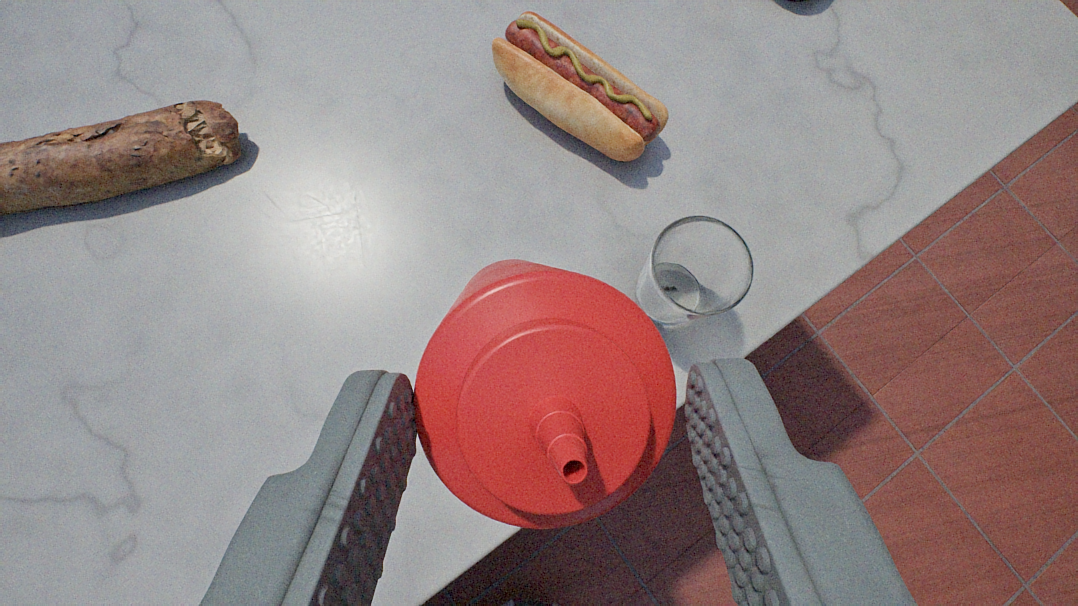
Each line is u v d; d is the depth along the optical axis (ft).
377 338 1.296
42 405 1.219
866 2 1.616
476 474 0.316
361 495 0.258
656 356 0.354
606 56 1.521
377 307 1.314
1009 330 4.063
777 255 1.404
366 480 0.261
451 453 0.349
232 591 0.209
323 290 1.317
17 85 1.402
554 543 3.533
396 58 1.482
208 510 1.186
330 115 1.430
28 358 1.242
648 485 3.653
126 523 1.171
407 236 1.362
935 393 3.914
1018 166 4.410
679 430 3.752
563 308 0.344
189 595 1.145
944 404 3.898
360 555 0.256
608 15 1.554
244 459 1.215
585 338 0.313
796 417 3.818
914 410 3.876
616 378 0.317
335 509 0.241
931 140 1.513
